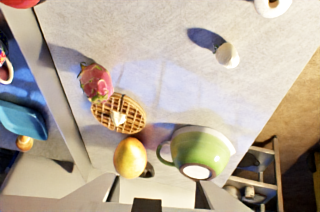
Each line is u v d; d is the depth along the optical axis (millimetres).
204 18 490
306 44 490
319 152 2406
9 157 3956
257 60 541
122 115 768
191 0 467
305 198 3225
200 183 120
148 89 685
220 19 485
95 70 600
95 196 94
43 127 924
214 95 652
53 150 1135
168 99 701
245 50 528
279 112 2087
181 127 794
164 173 1091
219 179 1030
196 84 634
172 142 811
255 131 735
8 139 1138
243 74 579
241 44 519
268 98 622
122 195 1185
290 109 2034
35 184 1185
